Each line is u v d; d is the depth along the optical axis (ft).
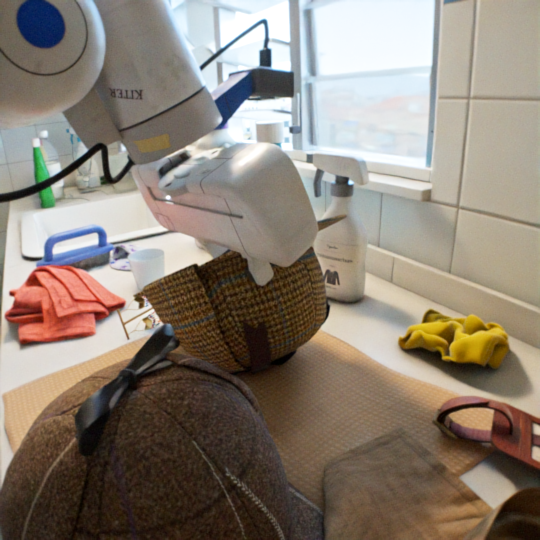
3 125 0.751
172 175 1.056
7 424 1.296
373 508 0.940
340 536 0.816
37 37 0.510
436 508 0.959
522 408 1.270
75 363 1.654
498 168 1.597
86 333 1.852
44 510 0.577
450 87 1.681
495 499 0.968
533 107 1.403
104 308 2.010
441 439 1.181
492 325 1.620
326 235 1.983
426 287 2.041
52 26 0.518
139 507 0.576
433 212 1.950
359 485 0.990
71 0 0.532
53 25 0.518
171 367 0.788
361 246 1.935
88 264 2.714
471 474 1.051
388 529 0.906
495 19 1.422
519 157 1.506
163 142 0.873
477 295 1.786
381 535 0.887
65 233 2.543
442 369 1.507
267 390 1.457
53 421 0.663
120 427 0.637
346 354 1.638
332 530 0.824
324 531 0.837
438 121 1.785
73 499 0.569
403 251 2.186
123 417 0.653
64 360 1.677
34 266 2.787
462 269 1.883
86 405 0.622
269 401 1.401
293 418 1.316
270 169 0.828
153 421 0.654
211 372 0.817
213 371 0.825
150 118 0.857
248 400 0.925
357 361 1.589
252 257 1.066
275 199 0.832
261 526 0.670
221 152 0.952
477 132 1.634
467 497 0.979
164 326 0.860
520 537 0.656
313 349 1.686
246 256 1.080
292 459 1.156
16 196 0.701
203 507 0.607
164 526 0.576
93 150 0.862
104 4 0.702
